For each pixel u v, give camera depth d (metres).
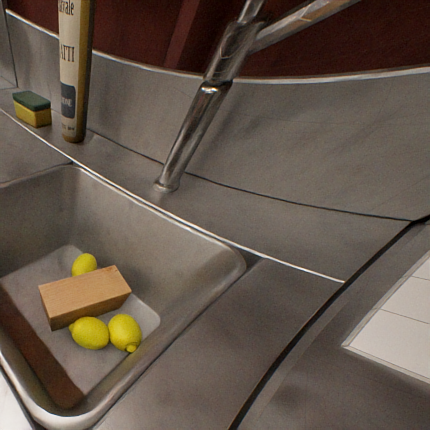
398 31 0.266
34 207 0.403
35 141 0.442
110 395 0.150
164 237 0.317
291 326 0.191
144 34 0.390
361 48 0.276
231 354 0.173
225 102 0.308
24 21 0.513
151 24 0.380
